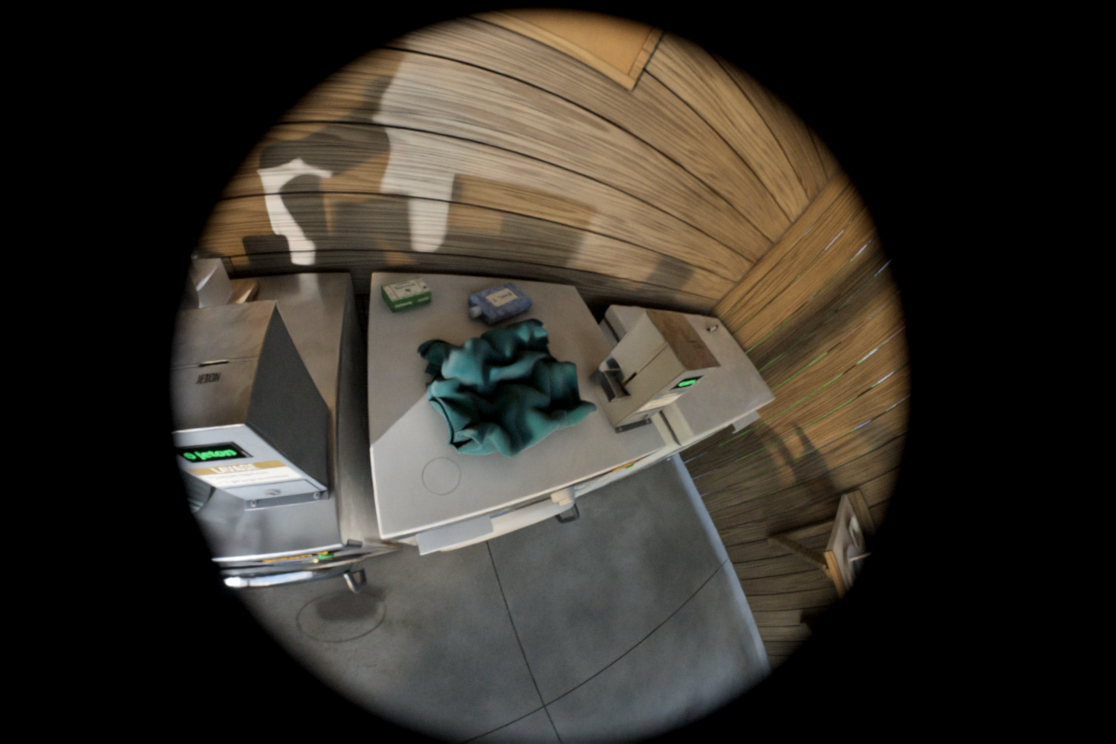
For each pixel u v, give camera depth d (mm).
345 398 434
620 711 767
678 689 874
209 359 143
